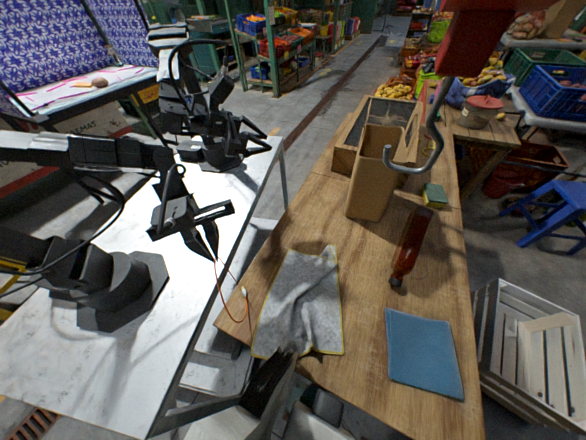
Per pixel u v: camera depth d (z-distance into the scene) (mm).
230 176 809
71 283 379
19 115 1079
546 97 1244
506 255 1461
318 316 478
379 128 611
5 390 390
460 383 388
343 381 403
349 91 3712
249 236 1333
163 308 482
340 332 455
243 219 658
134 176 2206
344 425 304
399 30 7910
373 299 505
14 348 436
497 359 1054
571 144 2372
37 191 2086
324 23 5087
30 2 1295
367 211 637
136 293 482
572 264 1402
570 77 1421
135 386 389
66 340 444
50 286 470
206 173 826
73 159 249
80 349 432
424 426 360
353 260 577
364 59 5178
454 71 155
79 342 440
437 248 594
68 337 447
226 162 850
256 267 571
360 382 401
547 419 804
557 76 1447
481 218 1690
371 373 410
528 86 1474
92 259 424
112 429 352
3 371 410
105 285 435
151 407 369
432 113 194
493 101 1147
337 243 616
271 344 443
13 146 239
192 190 759
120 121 2261
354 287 526
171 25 518
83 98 1232
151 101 2659
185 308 481
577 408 779
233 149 411
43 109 1133
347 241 619
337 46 5821
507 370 1023
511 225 1634
